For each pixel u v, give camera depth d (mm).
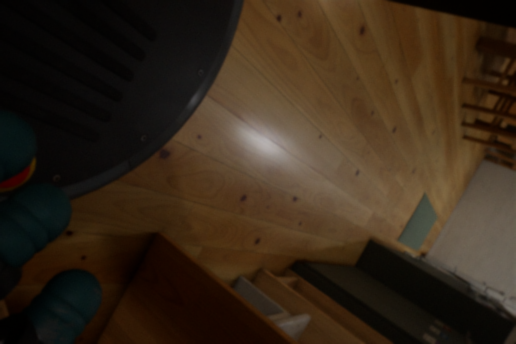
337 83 1167
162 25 373
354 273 2009
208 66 441
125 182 722
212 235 1026
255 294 1216
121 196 730
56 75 320
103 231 736
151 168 755
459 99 2506
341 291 1486
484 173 5189
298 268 1568
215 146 871
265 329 685
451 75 2098
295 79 990
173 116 435
